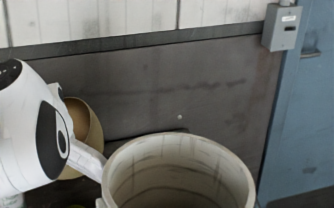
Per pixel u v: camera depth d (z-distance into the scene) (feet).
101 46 3.091
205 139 2.108
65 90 3.178
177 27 3.231
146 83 3.386
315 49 4.542
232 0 3.272
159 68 3.357
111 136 3.530
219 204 2.156
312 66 4.650
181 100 3.587
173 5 3.127
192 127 3.778
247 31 3.455
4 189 1.626
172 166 2.235
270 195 5.542
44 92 1.845
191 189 2.272
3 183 1.606
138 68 3.294
